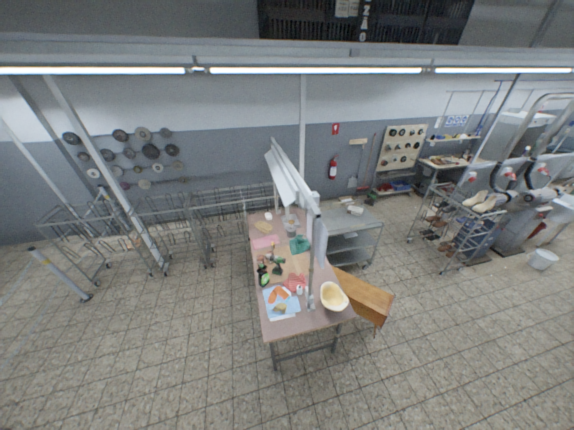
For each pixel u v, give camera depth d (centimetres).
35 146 284.9
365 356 226.4
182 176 369.7
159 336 242.6
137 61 103.8
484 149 483.2
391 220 427.5
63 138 292.9
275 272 199.9
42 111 275.3
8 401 195.2
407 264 332.2
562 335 244.7
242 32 280.3
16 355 226.2
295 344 236.0
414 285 300.2
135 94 289.5
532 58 160.4
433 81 388.9
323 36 222.0
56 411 189.6
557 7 191.9
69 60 97.7
